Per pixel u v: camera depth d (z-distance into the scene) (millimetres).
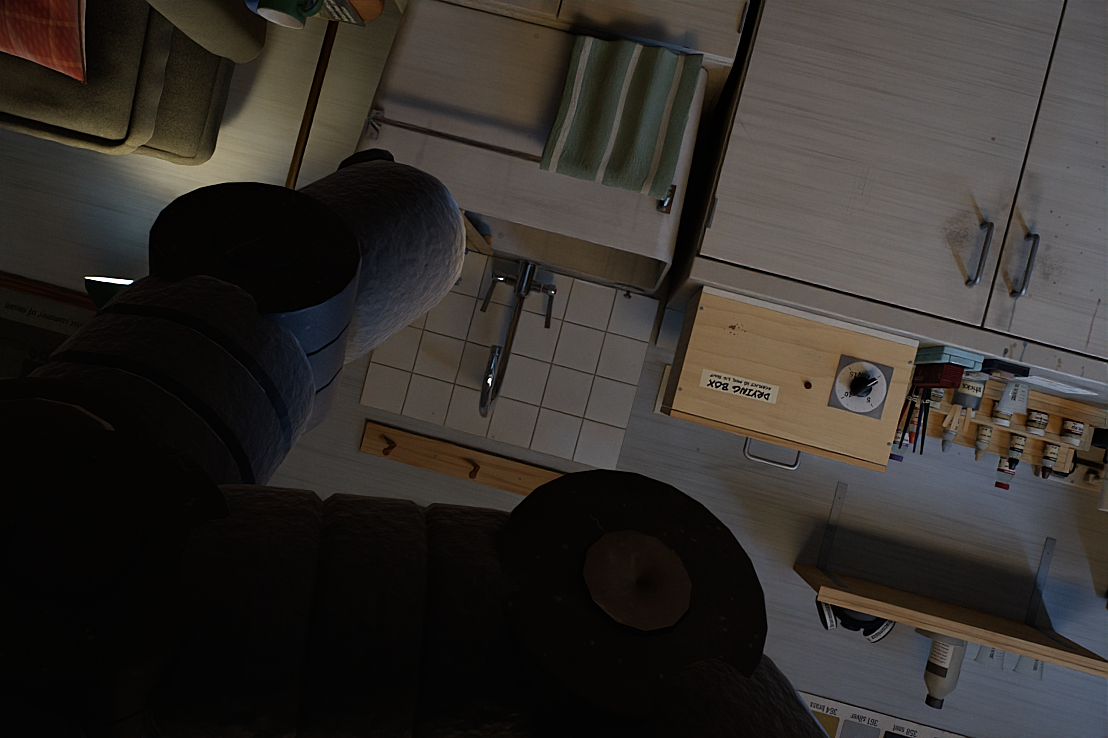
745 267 1583
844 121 1562
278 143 2232
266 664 67
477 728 71
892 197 1557
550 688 70
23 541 66
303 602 68
